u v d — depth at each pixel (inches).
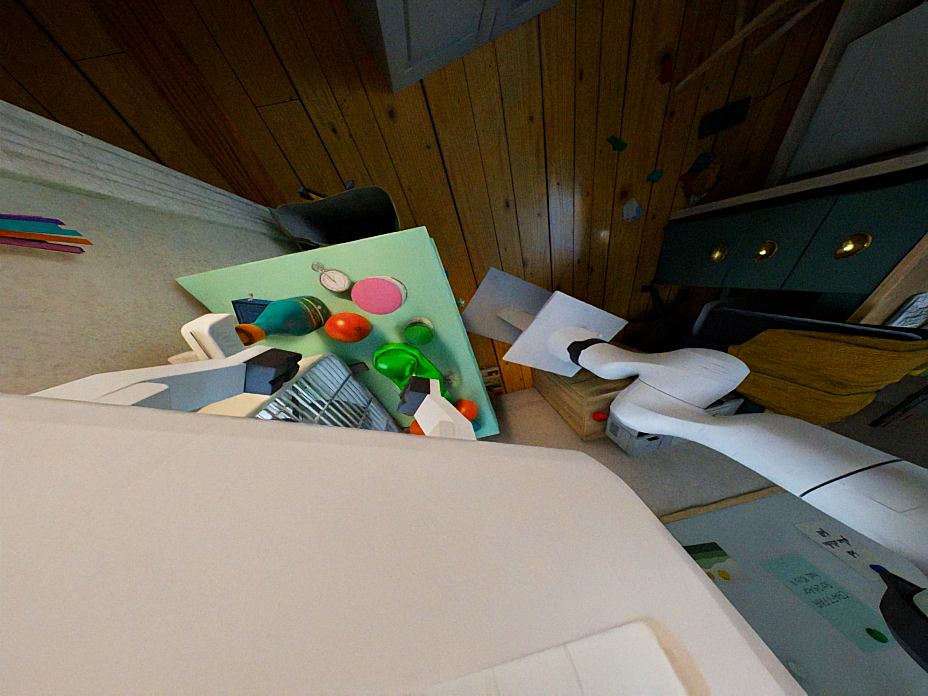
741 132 35.99
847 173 24.12
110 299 11.11
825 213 25.60
